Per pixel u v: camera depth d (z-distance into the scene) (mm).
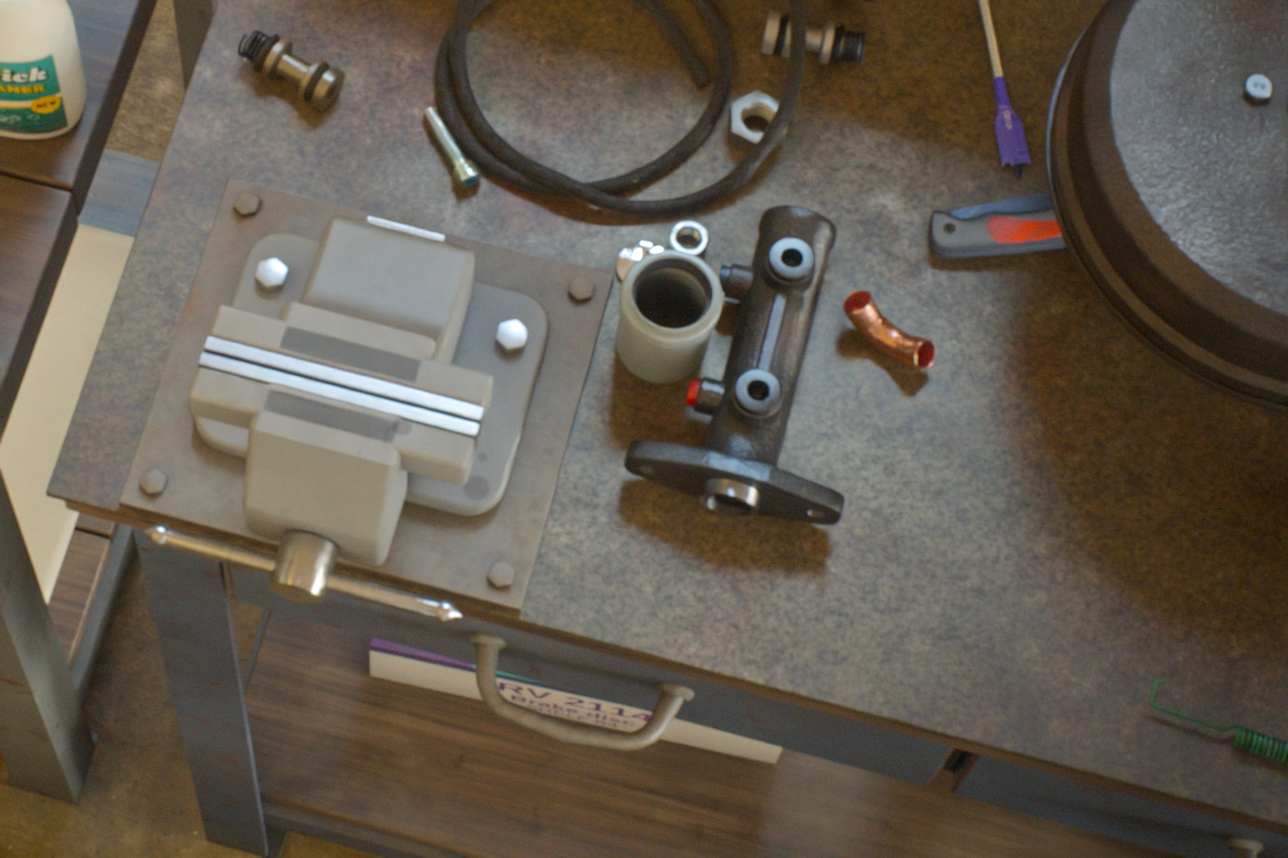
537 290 1669
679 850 2295
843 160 1708
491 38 1739
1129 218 1518
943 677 1586
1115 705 1580
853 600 1603
